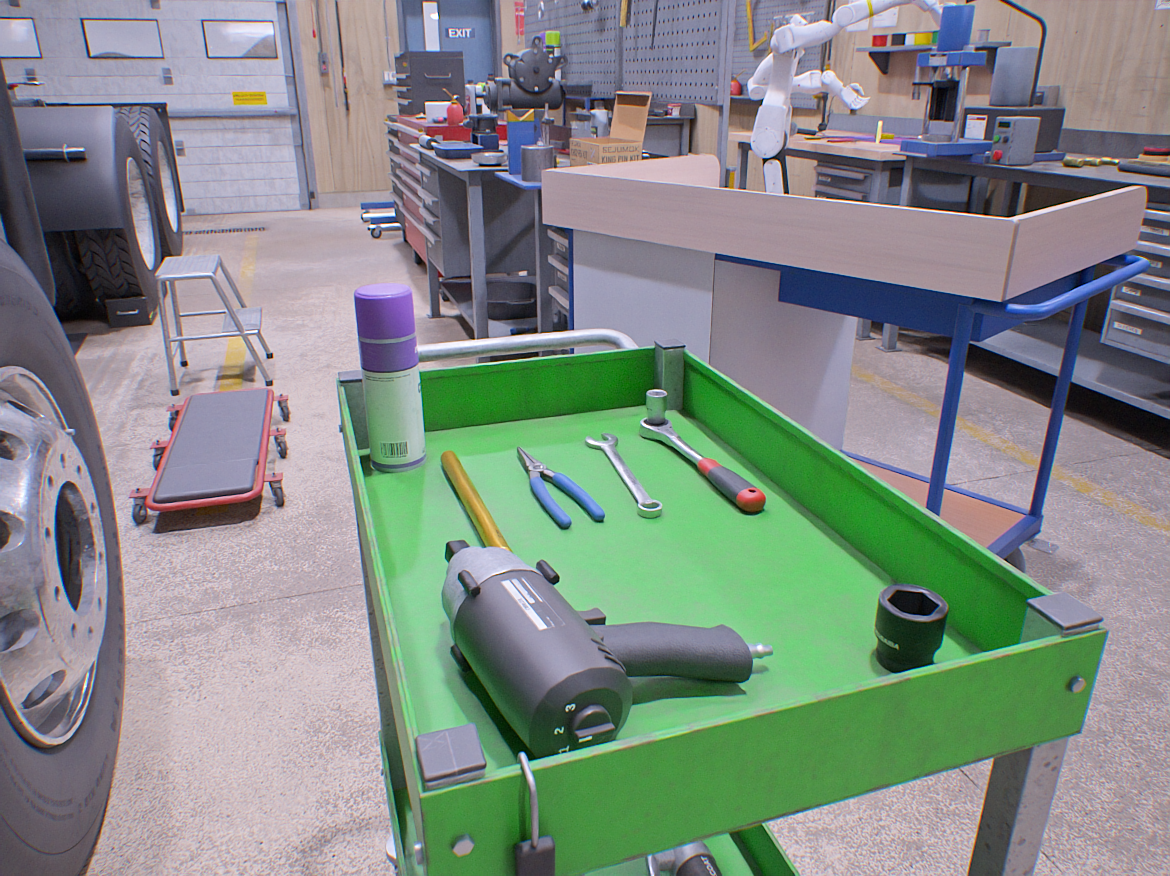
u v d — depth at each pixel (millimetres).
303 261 6215
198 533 2516
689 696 647
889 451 3037
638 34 3048
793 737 521
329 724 1771
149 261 4956
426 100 5890
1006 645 668
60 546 1633
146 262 4936
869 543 823
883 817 1543
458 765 456
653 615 745
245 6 7820
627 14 3014
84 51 7569
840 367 2349
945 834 1507
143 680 1904
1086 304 1899
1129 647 1995
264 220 8002
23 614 1212
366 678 1906
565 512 921
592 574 806
